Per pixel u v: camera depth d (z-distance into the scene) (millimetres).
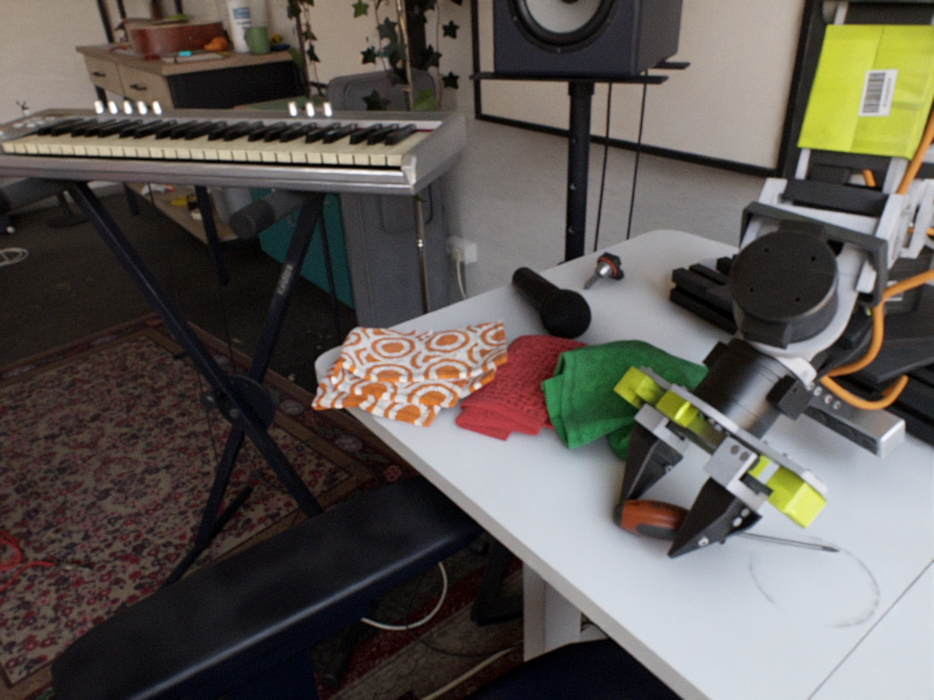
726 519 442
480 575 1512
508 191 2147
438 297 2362
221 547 1622
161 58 2795
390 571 526
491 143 2135
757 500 441
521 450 583
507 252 2255
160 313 1235
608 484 540
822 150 461
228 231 3039
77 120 1181
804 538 481
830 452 562
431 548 545
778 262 395
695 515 448
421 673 1309
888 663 395
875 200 435
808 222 397
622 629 427
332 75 2638
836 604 432
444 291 2375
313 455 1916
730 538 484
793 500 402
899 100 428
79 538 1671
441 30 2144
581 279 888
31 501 1800
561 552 480
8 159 1075
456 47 2114
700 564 465
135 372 2370
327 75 2669
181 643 473
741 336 462
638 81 941
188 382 2295
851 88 442
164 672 454
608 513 512
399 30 1736
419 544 544
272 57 2750
